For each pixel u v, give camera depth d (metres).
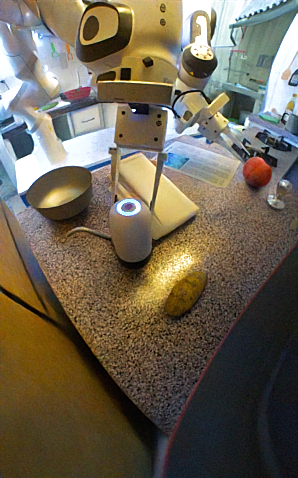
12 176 1.747
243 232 0.412
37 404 0.101
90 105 1.334
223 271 0.351
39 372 0.144
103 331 0.285
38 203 0.433
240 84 2.925
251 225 0.426
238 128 3.002
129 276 0.347
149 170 0.451
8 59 0.386
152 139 0.251
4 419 0.072
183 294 0.290
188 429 0.063
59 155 0.792
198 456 0.052
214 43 2.641
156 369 0.250
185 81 0.433
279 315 0.124
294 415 0.059
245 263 0.361
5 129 1.048
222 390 0.088
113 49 0.191
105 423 0.164
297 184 0.799
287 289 0.132
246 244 0.391
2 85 1.073
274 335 0.115
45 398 0.117
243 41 2.317
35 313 0.259
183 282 0.306
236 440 0.059
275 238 0.401
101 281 0.341
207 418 0.070
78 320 0.295
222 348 0.116
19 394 0.093
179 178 0.542
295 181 0.816
